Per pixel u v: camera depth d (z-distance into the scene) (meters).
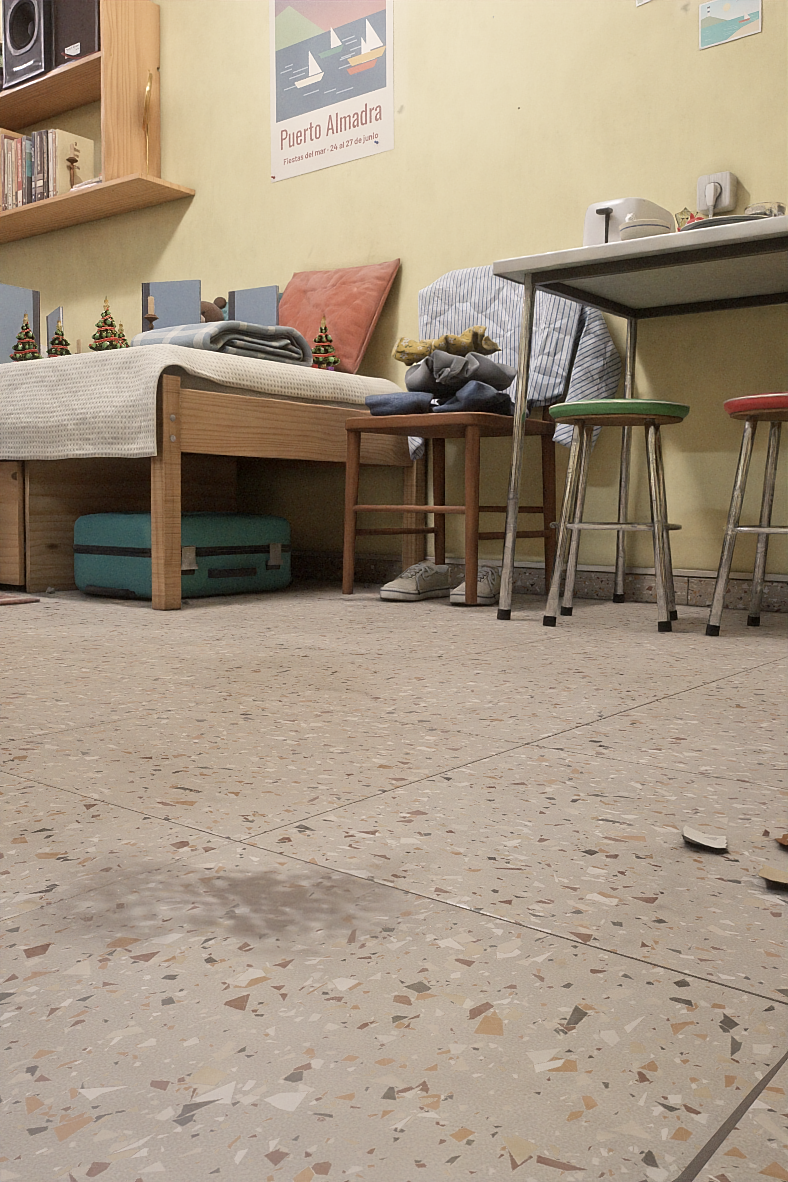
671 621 2.216
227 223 3.499
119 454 2.361
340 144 3.180
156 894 0.642
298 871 0.685
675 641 1.887
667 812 0.829
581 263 2.065
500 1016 0.494
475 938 0.583
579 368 2.570
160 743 1.043
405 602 2.574
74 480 2.791
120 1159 0.383
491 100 2.850
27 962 0.545
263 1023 0.485
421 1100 0.424
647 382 2.619
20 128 4.178
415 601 2.604
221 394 2.408
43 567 2.731
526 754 1.017
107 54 3.486
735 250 1.894
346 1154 0.388
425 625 2.088
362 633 1.947
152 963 0.546
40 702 1.246
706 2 2.474
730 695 1.350
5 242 4.277
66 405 2.483
